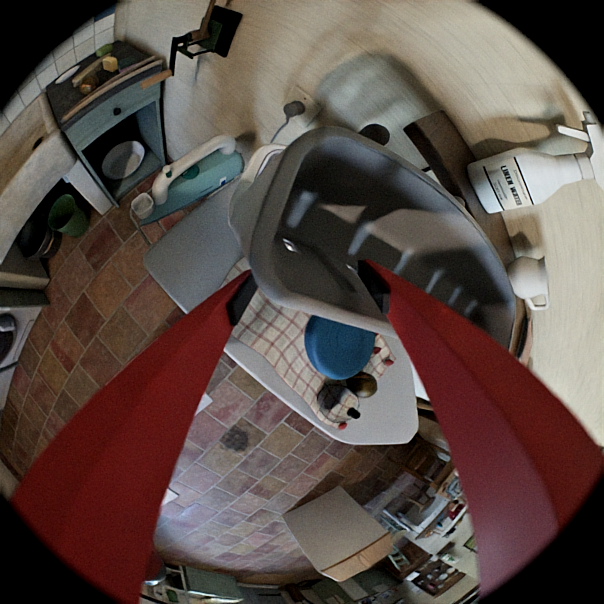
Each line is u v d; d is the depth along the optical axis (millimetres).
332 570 817
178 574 848
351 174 81
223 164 444
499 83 100
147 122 765
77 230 870
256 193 68
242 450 1384
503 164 154
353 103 308
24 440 563
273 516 1464
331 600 1182
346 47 201
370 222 113
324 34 190
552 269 227
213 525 1243
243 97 437
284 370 562
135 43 281
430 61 148
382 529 1058
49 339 856
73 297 954
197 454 1257
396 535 1619
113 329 1078
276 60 290
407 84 212
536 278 204
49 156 311
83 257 979
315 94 334
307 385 588
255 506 1403
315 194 100
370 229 117
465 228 99
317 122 398
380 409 698
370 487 1897
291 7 141
